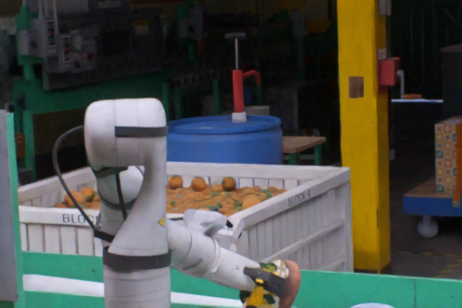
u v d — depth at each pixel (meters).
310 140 6.577
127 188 1.826
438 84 15.114
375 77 6.151
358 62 6.165
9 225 2.196
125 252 1.699
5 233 2.202
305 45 11.491
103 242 1.963
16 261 2.227
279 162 6.015
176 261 2.051
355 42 6.156
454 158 7.352
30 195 5.307
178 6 9.124
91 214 4.669
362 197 6.260
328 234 5.337
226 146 5.825
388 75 6.157
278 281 2.181
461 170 7.319
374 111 6.172
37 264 3.025
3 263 2.213
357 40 6.151
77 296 2.637
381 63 6.163
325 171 5.500
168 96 9.035
